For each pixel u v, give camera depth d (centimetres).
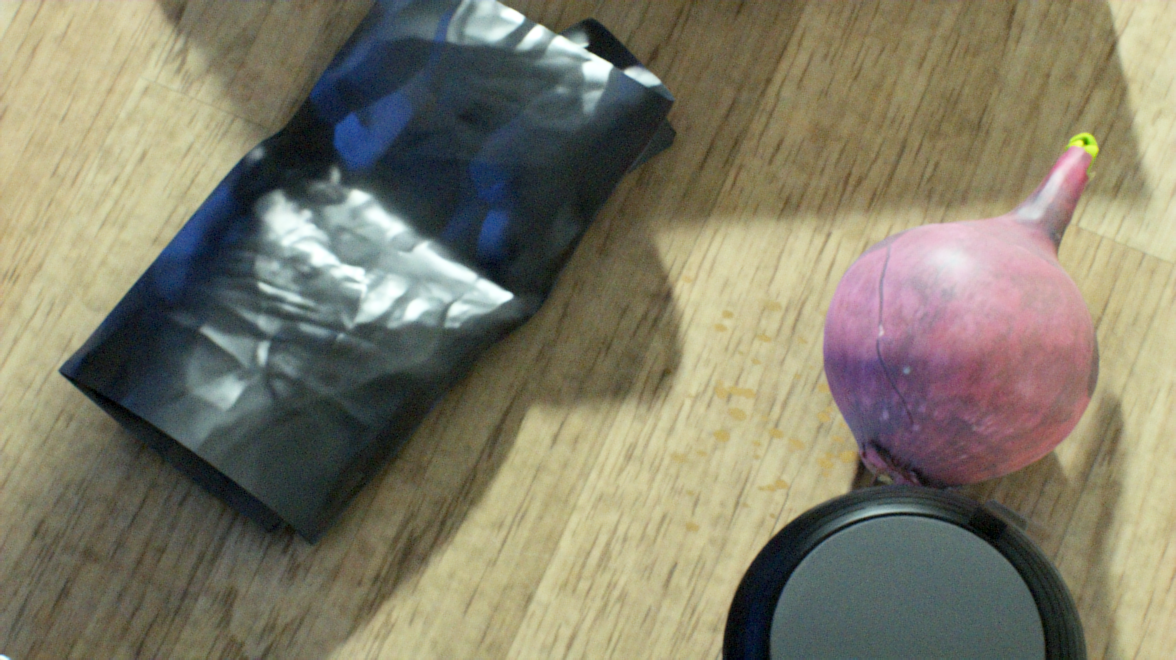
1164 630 91.9
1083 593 92.3
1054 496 93.3
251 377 92.0
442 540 93.2
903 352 87.8
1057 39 98.0
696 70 97.8
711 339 95.0
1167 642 91.8
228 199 94.7
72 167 97.2
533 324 95.3
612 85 93.7
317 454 91.6
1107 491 93.3
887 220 96.1
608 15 98.5
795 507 93.3
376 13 97.2
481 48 95.2
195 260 93.8
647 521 93.2
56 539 93.4
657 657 91.9
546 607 92.5
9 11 98.9
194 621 92.5
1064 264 95.6
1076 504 93.2
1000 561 81.9
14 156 97.3
